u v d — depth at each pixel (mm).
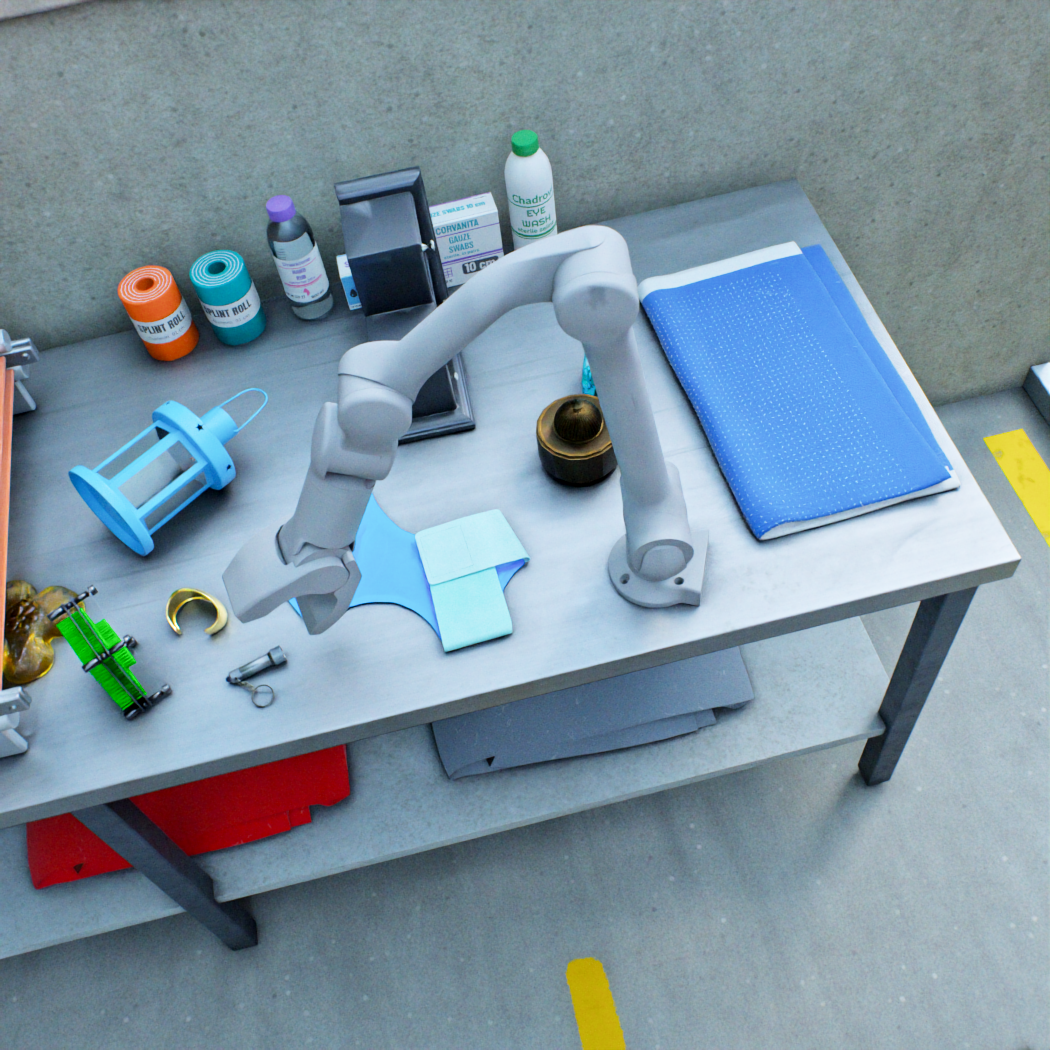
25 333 1621
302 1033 1711
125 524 1364
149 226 1524
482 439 1428
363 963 1761
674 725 1684
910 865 1764
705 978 1699
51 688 1284
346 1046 1695
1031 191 1839
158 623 1319
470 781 1680
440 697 1230
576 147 1574
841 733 1666
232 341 1560
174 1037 1726
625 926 1754
